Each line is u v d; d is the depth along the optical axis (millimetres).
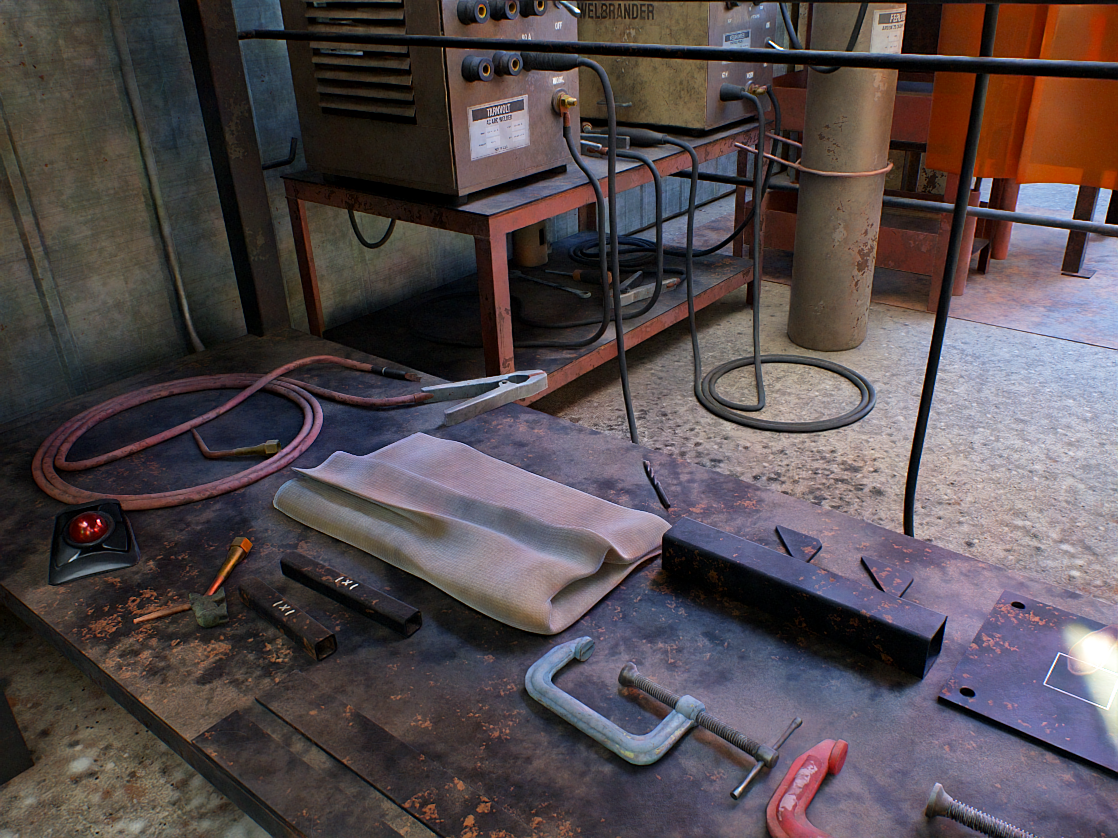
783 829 752
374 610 1012
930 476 1632
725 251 2811
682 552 1054
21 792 1089
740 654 958
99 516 1155
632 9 2001
